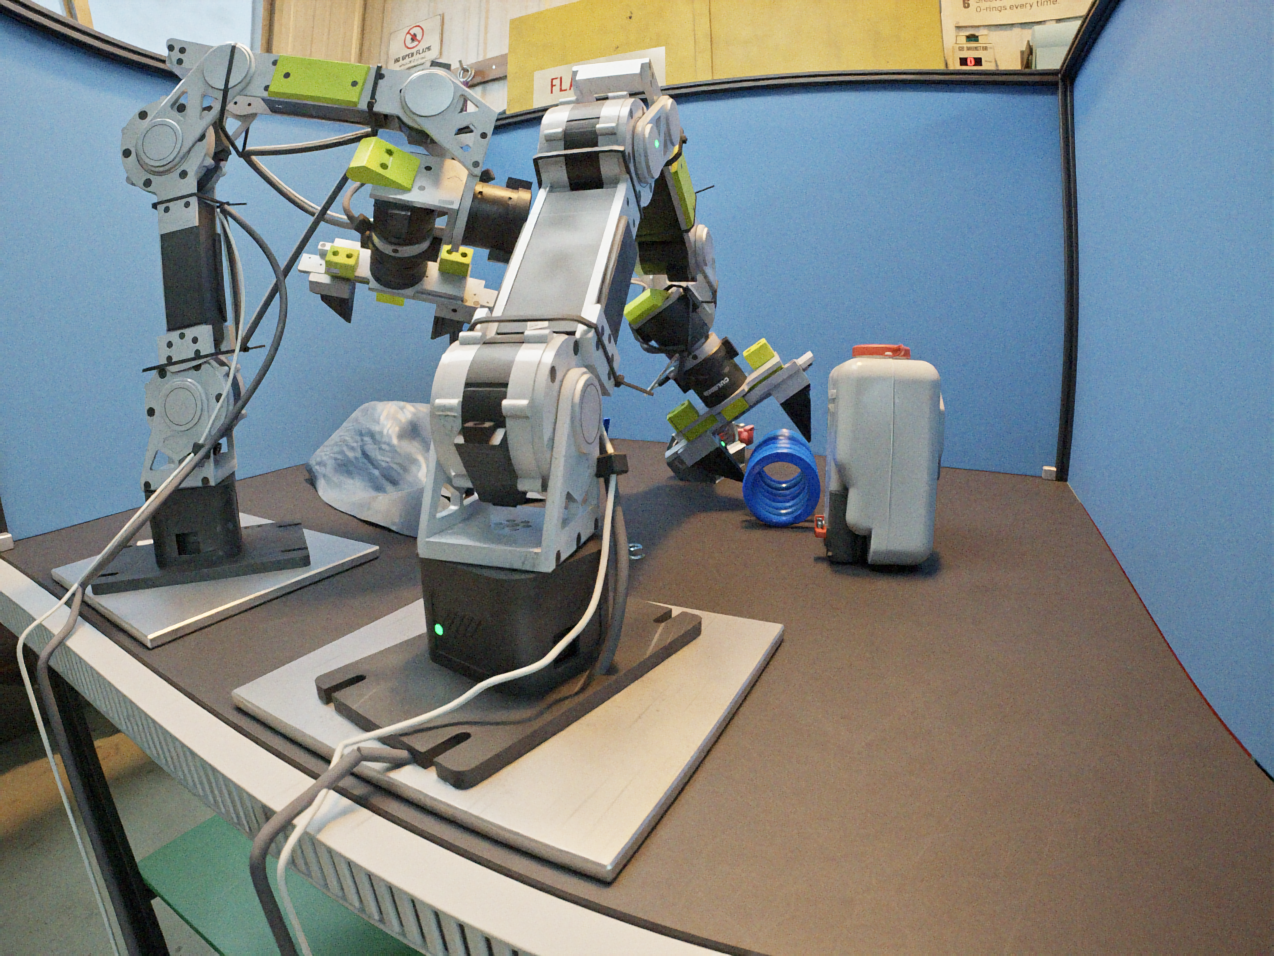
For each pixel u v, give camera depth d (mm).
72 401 677
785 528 699
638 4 1166
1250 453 300
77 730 664
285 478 948
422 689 349
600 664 369
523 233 439
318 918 714
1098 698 336
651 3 1154
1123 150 545
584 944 210
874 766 307
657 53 1176
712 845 261
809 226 1007
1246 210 318
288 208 949
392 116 548
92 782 681
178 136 445
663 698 363
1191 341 389
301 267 616
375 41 2058
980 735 321
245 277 902
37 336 626
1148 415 491
